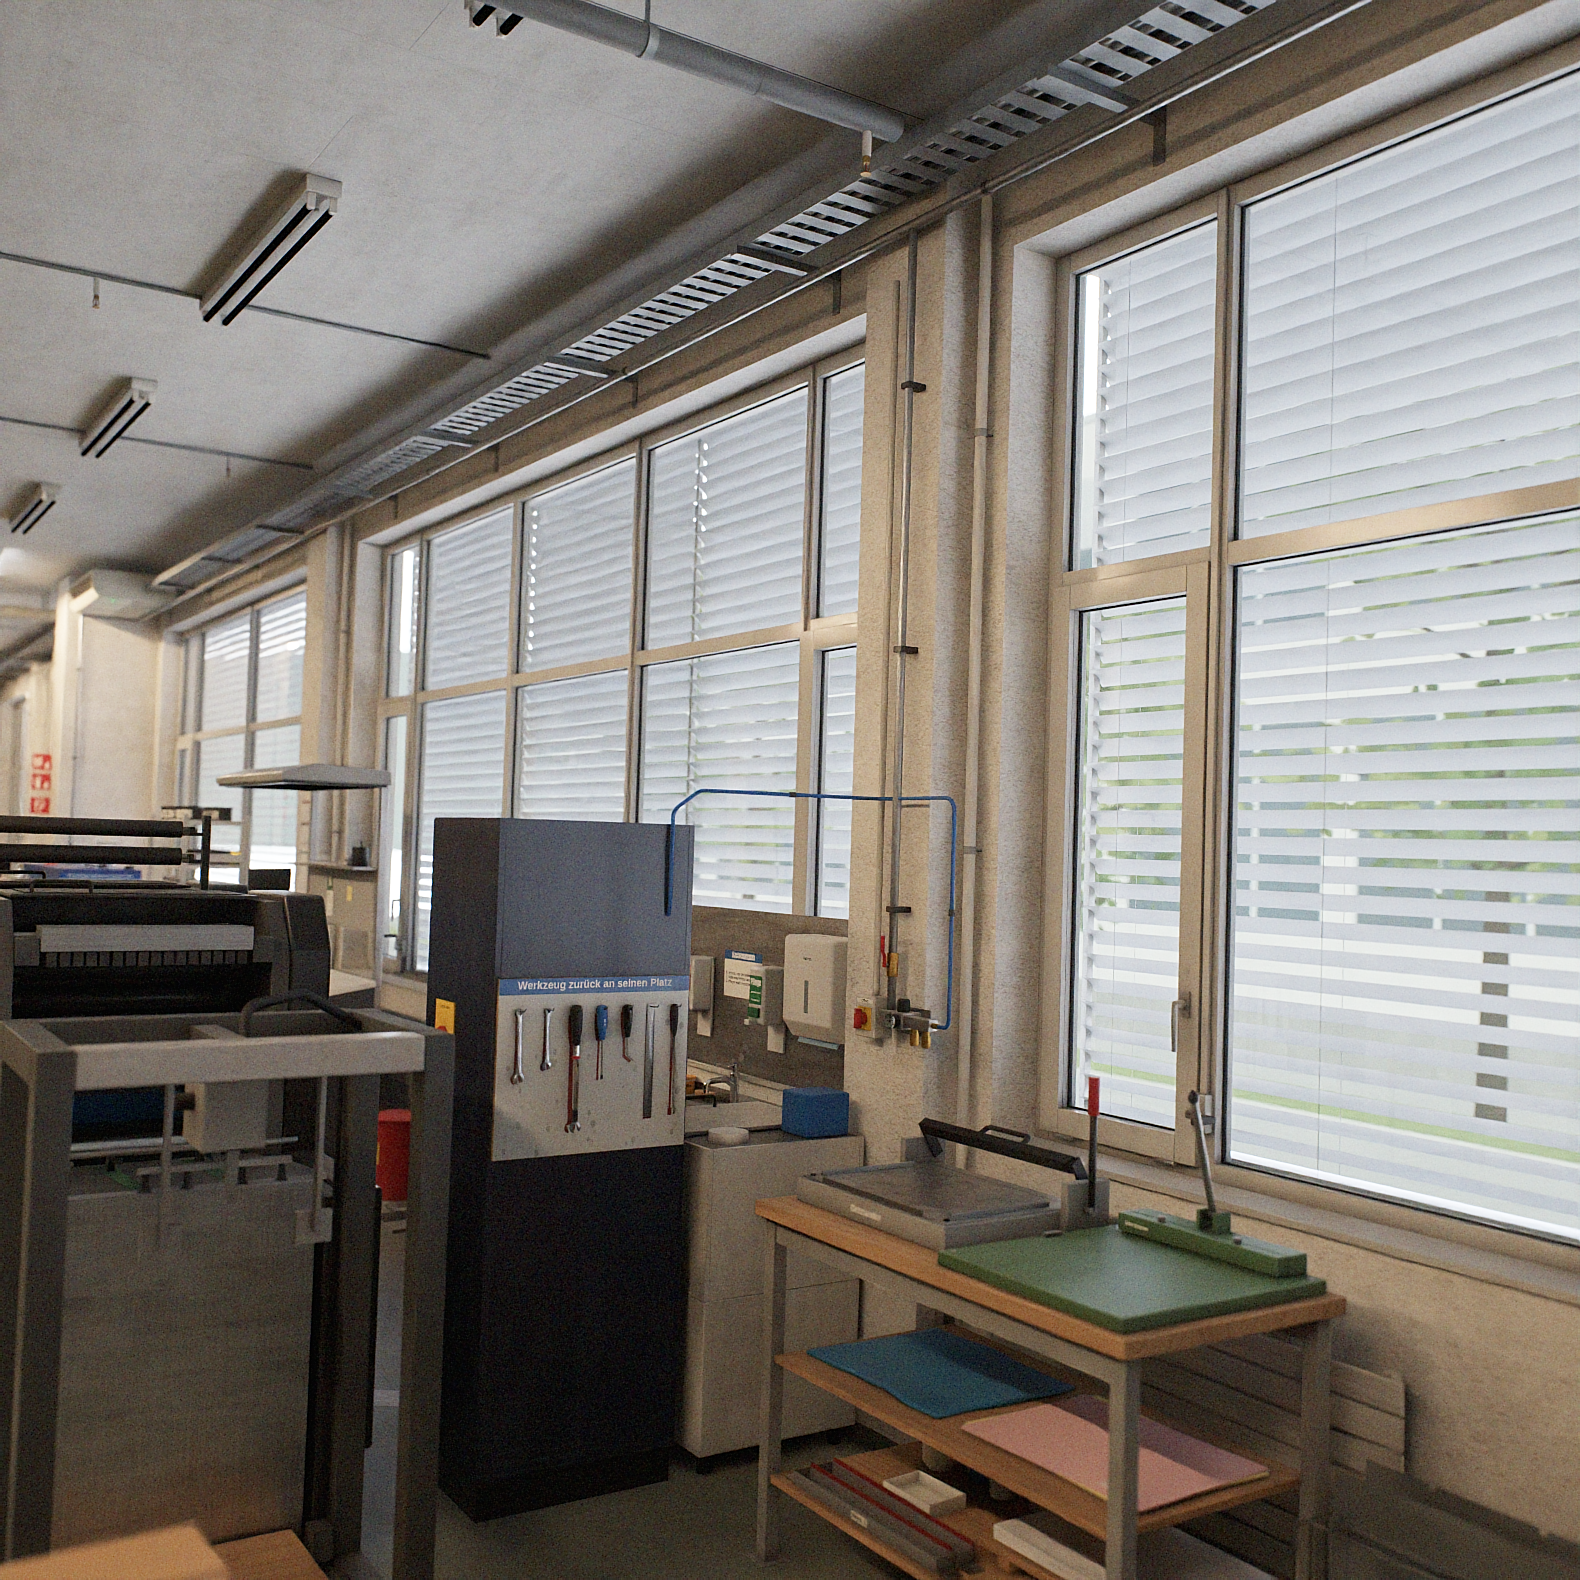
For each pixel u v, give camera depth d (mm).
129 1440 3665
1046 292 4757
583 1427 4301
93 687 14280
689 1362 4532
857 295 5360
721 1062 5658
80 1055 3111
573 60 4527
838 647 5659
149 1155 4409
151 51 4555
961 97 4675
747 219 5633
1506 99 3579
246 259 6026
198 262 6235
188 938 4306
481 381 7734
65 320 7005
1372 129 3847
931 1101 4631
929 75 4549
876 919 4772
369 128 5004
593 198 5492
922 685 4700
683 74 4588
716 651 6381
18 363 7683
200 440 9087
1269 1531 3576
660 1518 4202
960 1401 3655
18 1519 3040
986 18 4230
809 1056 5389
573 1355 4287
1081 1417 3571
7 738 23961
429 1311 3496
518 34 4391
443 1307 3514
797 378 5967
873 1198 3779
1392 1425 3325
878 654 4893
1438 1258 3353
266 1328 3839
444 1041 3523
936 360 4716
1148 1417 3619
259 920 4577
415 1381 3476
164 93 4812
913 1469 4029
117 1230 3656
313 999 3758
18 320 7027
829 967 5088
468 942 4337
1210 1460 3341
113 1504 3644
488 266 6176
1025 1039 4670
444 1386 4331
